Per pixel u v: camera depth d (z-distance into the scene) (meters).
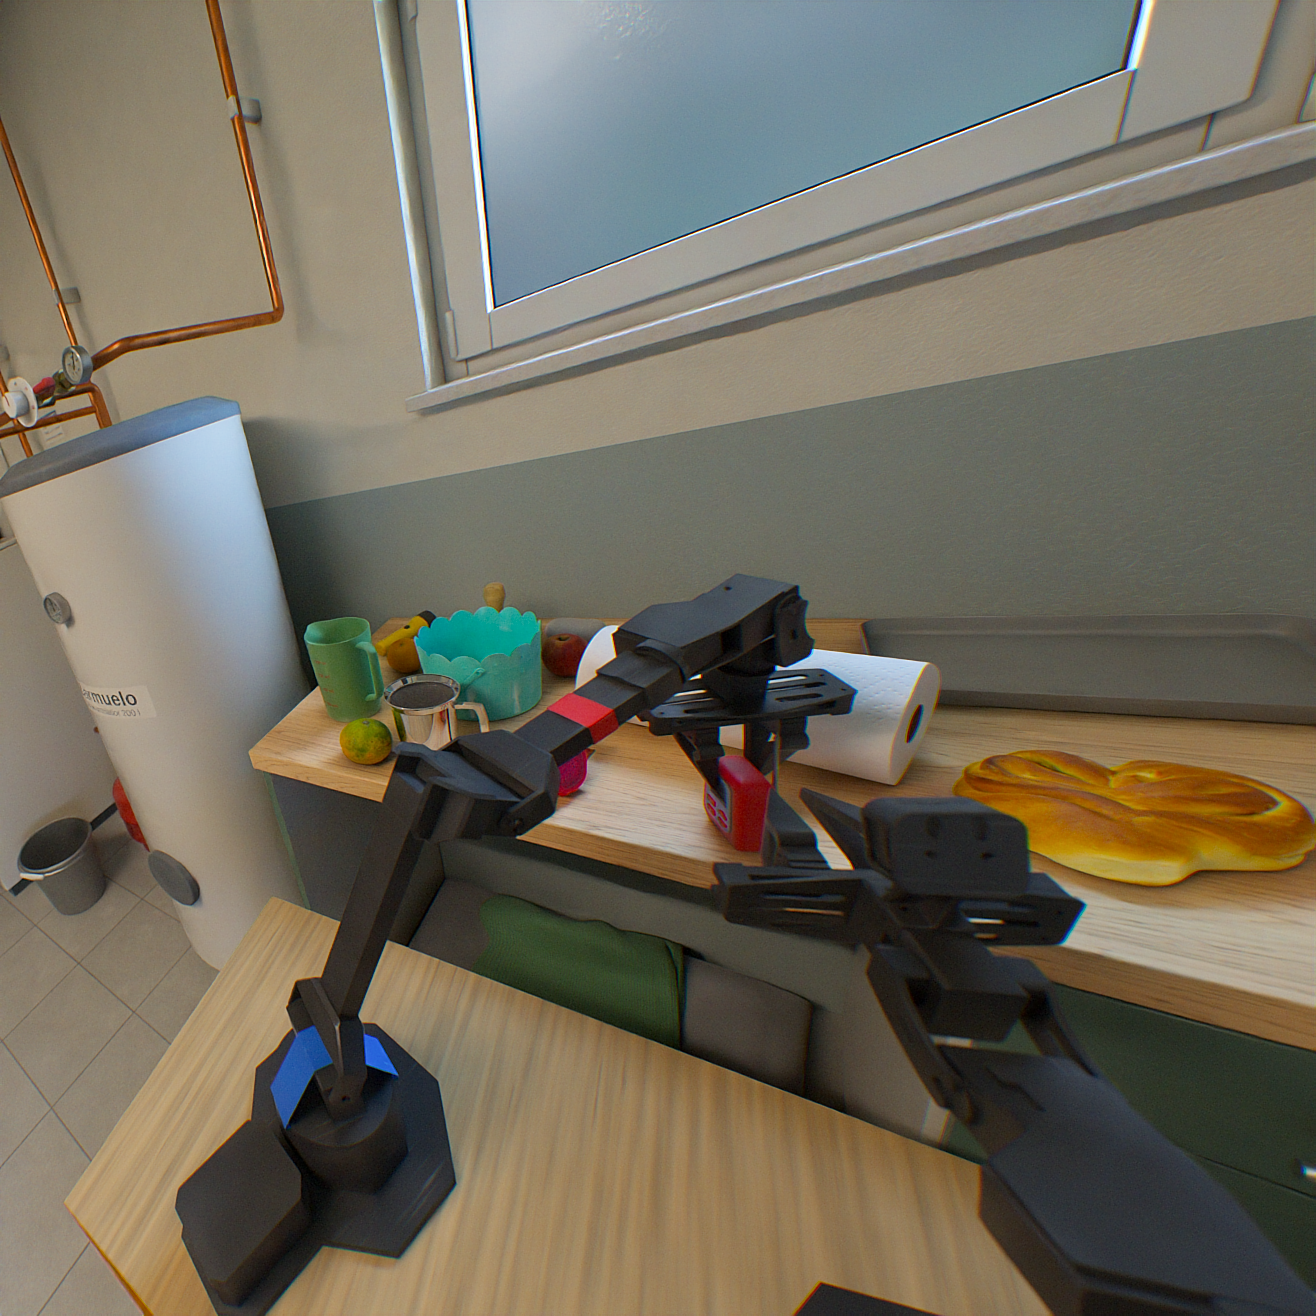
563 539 1.036
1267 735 0.503
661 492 0.909
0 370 1.993
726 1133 0.495
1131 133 0.572
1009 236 0.589
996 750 0.571
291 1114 0.532
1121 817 0.444
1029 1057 0.275
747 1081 0.521
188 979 1.630
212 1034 0.724
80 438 1.010
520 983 1.254
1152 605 0.654
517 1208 0.494
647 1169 0.490
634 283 0.863
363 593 1.390
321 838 1.177
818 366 0.740
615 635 0.513
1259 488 0.581
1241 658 0.574
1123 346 0.595
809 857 0.377
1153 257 0.563
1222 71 0.532
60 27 1.239
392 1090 0.535
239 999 0.756
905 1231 0.419
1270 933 0.389
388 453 1.184
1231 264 0.540
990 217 0.640
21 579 2.131
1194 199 0.538
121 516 1.017
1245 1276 0.197
